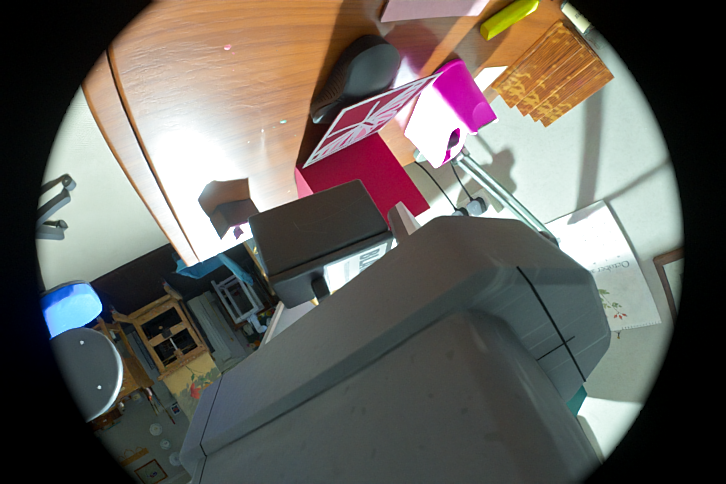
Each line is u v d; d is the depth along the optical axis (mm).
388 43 217
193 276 2539
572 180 608
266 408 55
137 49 120
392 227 108
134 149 188
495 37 333
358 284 64
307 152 346
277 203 440
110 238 1514
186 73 154
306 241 108
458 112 344
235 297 4623
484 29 285
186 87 163
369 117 304
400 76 305
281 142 291
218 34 144
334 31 192
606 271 629
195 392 2646
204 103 184
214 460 58
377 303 54
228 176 289
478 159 774
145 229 1685
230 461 54
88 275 1674
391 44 224
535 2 259
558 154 606
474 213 802
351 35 205
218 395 74
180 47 136
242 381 70
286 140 293
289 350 65
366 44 207
